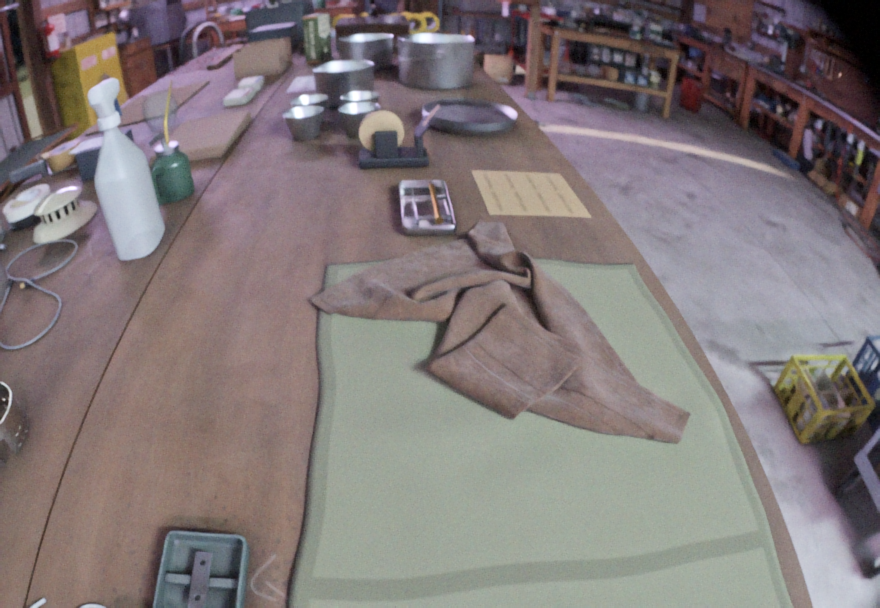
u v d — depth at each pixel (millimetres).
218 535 354
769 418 1467
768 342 1764
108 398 478
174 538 358
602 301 575
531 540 363
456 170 854
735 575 314
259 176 864
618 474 401
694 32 4990
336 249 665
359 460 423
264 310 575
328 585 340
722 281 2088
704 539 344
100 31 4125
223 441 440
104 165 575
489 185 806
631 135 3650
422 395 474
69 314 589
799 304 1970
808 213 2861
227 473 414
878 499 940
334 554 359
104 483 401
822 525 1115
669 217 2545
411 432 441
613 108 4295
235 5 5816
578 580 334
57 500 383
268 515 385
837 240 2577
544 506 384
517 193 786
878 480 954
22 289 647
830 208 3039
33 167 1028
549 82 4157
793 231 2581
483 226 696
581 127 3687
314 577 344
